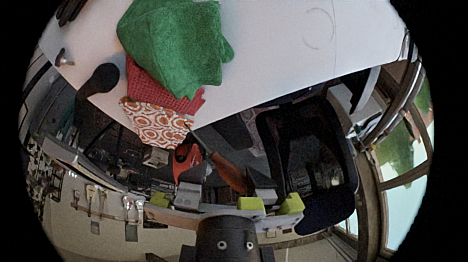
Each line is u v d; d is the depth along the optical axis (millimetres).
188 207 94
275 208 116
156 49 108
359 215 999
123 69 155
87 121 1228
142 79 159
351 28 91
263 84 219
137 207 2924
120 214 2347
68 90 499
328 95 1116
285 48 157
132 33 93
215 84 190
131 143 1871
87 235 936
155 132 290
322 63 171
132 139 1766
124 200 2620
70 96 534
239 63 182
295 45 151
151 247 2579
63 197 814
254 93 237
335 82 1065
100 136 445
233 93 234
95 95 176
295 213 97
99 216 1668
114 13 71
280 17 116
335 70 178
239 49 162
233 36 144
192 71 164
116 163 645
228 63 181
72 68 97
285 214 100
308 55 162
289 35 138
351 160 373
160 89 185
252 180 135
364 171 1157
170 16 92
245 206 93
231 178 157
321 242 2389
